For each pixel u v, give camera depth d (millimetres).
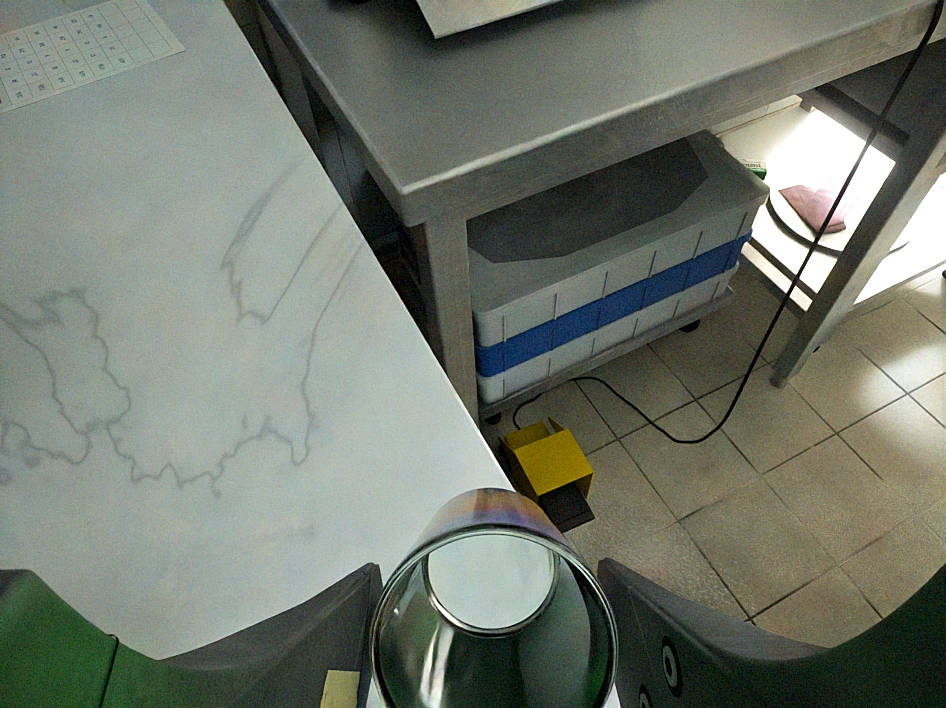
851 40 592
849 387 1404
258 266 436
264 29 956
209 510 334
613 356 1306
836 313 1204
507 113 527
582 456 1181
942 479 1271
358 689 125
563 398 1417
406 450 349
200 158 509
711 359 1462
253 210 470
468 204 518
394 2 646
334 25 624
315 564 315
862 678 51
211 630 299
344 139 1252
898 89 678
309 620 99
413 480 339
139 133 532
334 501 334
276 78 1028
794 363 1319
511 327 1074
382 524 325
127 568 318
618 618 127
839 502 1252
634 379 1439
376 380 377
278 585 310
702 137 1236
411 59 582
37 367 393
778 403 1387
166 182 493
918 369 1423
